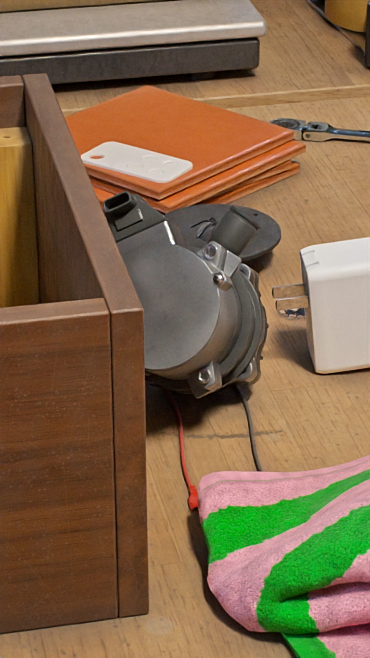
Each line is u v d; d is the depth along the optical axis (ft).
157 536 3.085
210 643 2.832
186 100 4.591
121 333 2.652
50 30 4.822
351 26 5.267
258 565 2.825
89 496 2.769
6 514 2.752
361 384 3.529
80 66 4.844
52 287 3.325
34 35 4.788
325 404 3.464
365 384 3.529
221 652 2.812
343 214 4.212
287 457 3.300
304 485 3.087
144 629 2.863
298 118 4.730
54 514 2.771
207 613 2.898
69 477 2.746
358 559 2.744
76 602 2.854
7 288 3.532
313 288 3.452
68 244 3.029
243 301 3.325
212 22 4.873
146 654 2.809
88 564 2.826
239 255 3.854
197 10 4.960
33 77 3.466
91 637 2.846
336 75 5.004
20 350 2.630
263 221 4.002
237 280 3.333
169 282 3.212
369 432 3.374
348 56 5.135
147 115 4.501
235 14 4.930
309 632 2.794
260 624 2.813
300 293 3.545
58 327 2.626
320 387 3.520
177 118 4.483
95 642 2.835
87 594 2.851
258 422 3.407
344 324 3.496
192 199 4.140
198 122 4.459
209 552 2.959
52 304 2.652
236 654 2.808
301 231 4.133
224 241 3.482
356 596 2.774
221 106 4.881
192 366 3.229
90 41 4.801
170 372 3.227
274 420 3.413
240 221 3.479
